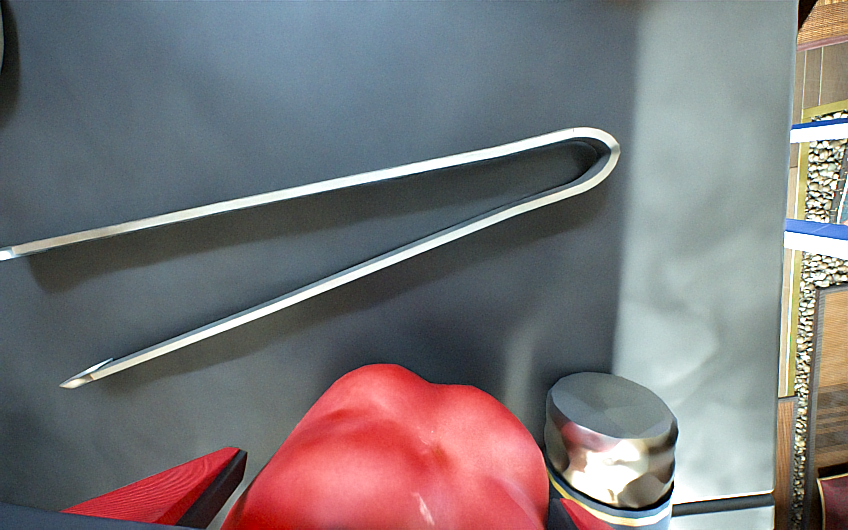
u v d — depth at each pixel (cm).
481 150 9.7
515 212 9.9
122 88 10.4
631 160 10.5
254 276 11.9
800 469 120.6
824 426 114.3
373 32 9.8
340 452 6.8
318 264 11.7
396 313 12.1
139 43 10.1
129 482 14.4
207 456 7.5
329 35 9.9
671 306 11.7
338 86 10.2
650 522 9.7
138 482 6.3
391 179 10.9
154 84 10.4
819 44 86.4
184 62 10.2
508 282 11.7
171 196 11.3
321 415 8.6
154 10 9.9
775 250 11.1
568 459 10.2
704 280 11.5
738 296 11.6
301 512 6.0
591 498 10.0
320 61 10.1
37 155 11.0
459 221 11.2
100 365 12.9
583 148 10.5
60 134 10.9
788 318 105.6
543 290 11.7
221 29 9.9
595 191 10.8
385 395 8.4
